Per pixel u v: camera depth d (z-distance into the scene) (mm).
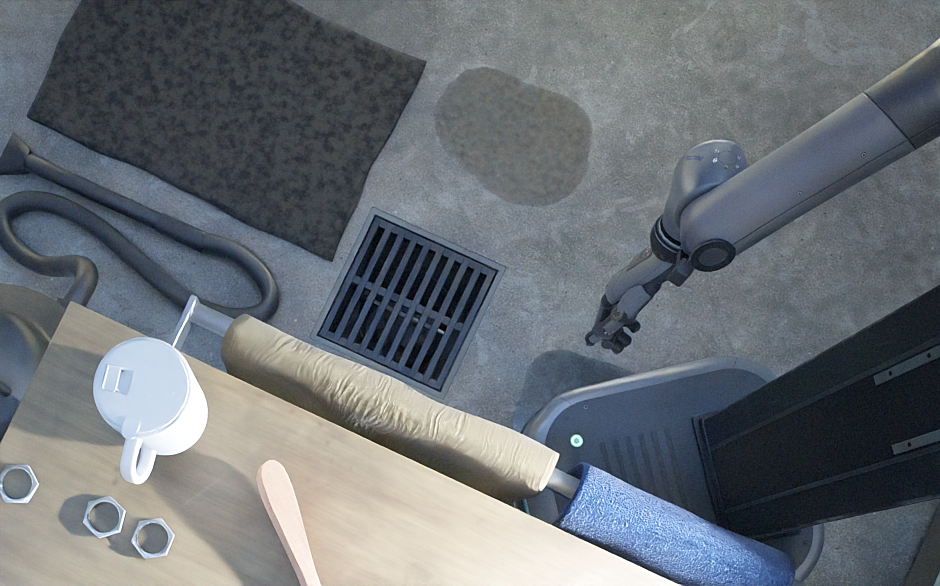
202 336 1672
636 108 1670
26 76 1711
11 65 1713
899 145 715
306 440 796
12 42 1715
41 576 797
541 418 1397
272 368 873
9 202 1659
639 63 1675
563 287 1656
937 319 840
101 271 1685
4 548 799
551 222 1664
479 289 1781
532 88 1678
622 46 1678
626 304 1013
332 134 1678
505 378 1650
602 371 1644
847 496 1042
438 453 890
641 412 1387
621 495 836
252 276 1649
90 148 1694
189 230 1642
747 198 802
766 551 839
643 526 835
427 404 854
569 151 1669
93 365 806
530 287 1658
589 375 1645
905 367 892
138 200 1690
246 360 882
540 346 1651
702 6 1677
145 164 1683
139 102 1695
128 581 794
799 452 1121
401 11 1695
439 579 786
